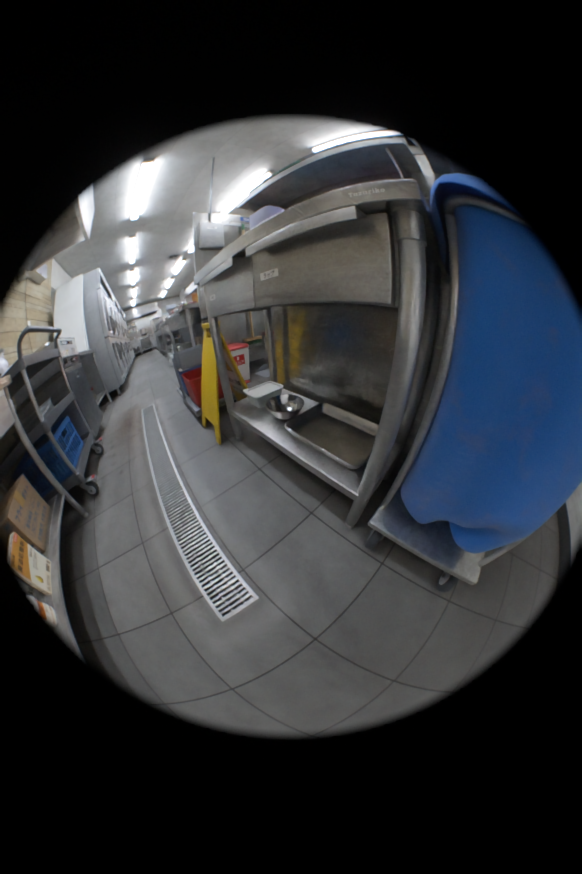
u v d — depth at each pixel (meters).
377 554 0.434
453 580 0.232
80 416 0.676
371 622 0.260
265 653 0.208
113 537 0.426
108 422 1.239
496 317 0.088
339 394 0.742
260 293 0.336
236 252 0.278
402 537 0.343
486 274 0.067
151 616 0.230
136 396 1.696
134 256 1.555
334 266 0.201
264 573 0.419
